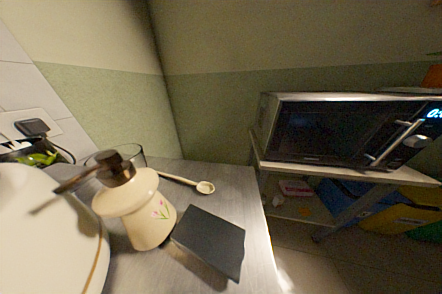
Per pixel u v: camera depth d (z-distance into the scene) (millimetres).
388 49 520
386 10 465
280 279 655
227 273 126
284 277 661
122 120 512
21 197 83
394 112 314
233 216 201
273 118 423
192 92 806
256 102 758
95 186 272
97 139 421
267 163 482
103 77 427
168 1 578
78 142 366
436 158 727
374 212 714
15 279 67
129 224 132
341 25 509
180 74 757
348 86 619
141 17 573
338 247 772
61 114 326
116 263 152
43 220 87
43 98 293
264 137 522
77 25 349
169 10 595
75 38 346
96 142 419
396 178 388
